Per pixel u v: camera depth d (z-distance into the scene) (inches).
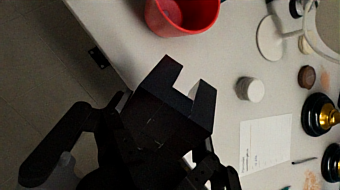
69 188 3.37
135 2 11.71
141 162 3.97
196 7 11.66
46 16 33.46
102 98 38.85
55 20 34.12
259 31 16.63
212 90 7.85
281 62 18.82
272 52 17.43
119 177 3.77
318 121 20.26
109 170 3.78
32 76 33.16
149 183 3.65
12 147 32.61
